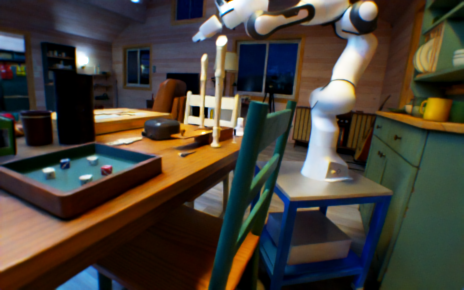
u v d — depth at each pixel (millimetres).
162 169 458
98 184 294
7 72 6219
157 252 605
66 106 541
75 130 561
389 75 3074
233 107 1230
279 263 780
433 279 829
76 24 4987
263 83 4465
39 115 537
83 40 5490
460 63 980
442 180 767
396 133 1081
